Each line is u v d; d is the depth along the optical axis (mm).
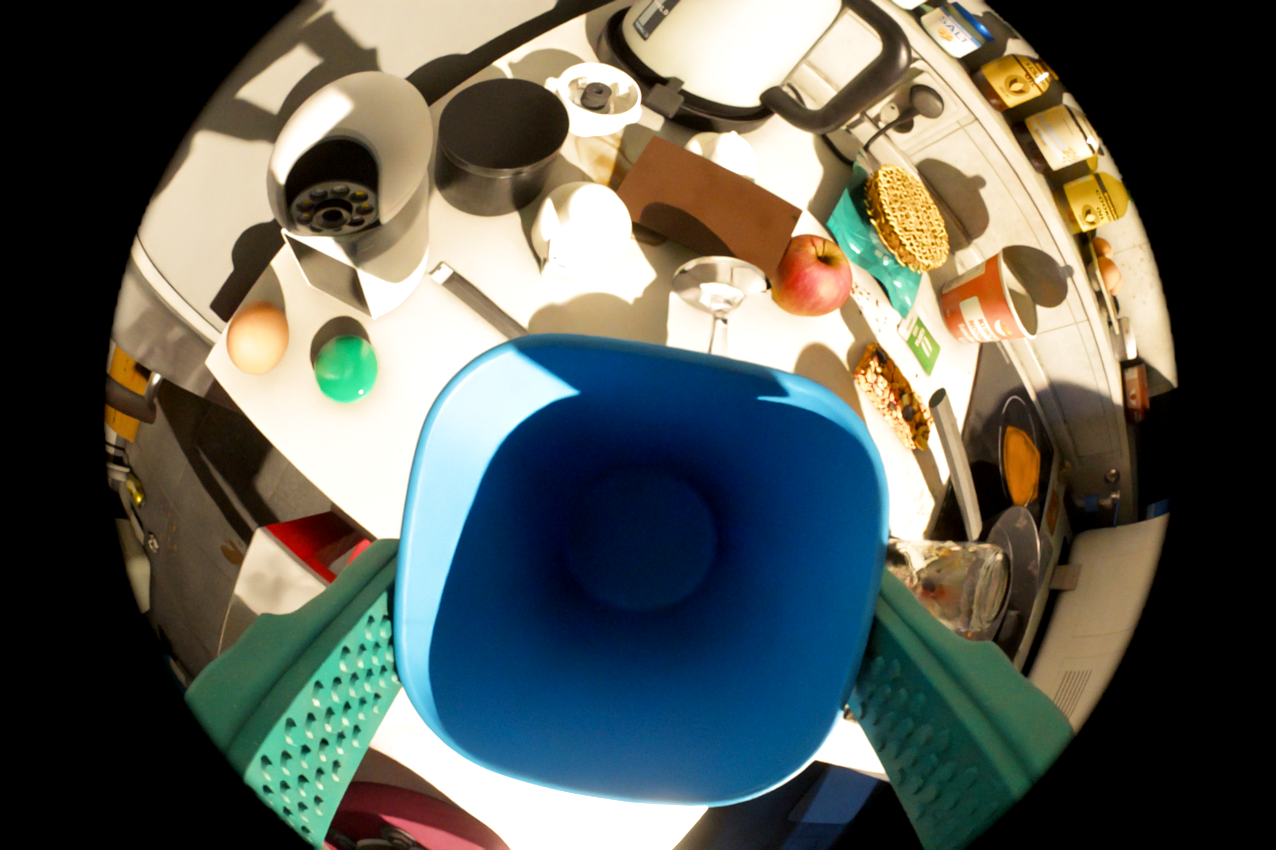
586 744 69
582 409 94
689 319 344
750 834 1232
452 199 281
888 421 403
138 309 137
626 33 318
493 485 89
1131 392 413
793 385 64
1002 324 390
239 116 142
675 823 293
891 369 393
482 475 83
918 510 414
